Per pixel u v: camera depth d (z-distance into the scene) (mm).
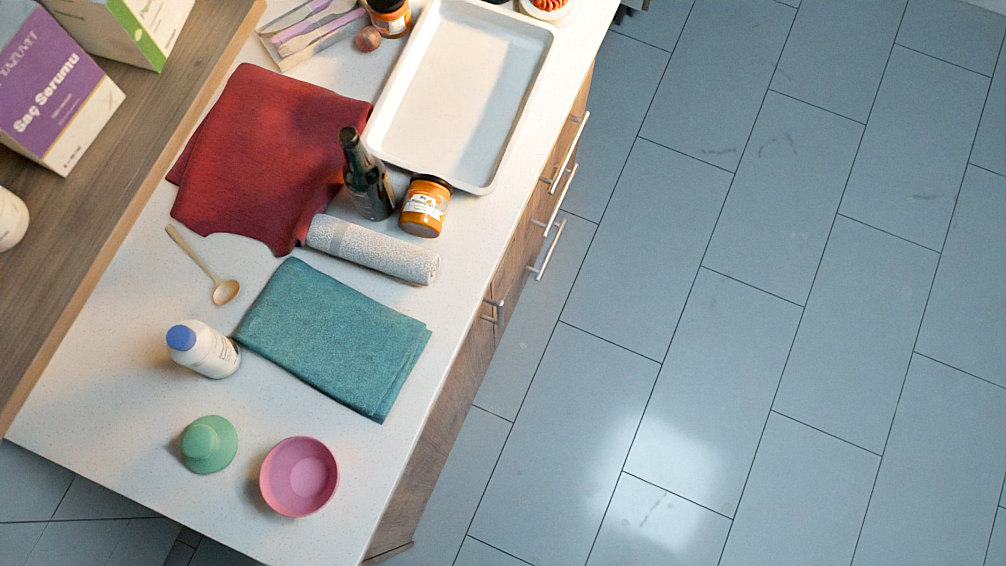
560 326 2022
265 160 1152
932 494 1899
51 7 753
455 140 1178
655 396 1969
